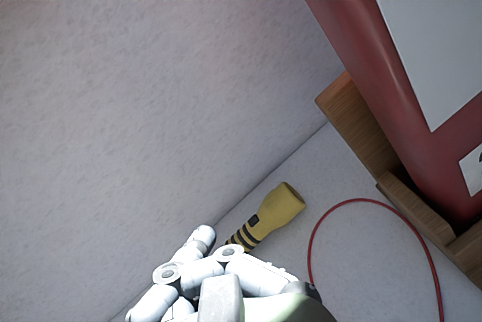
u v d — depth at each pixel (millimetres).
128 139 407
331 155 480
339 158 469
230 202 542
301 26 404
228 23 368
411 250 362
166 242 542
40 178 394
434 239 298
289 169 515
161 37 351
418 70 154
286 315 125
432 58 152
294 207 440
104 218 465
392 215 391
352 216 419
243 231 466
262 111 458
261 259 471
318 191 466
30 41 310
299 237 451
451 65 160
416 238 364
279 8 380
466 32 151
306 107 483
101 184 430
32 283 486
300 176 496
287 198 438
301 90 461
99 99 365
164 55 363
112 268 530
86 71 343
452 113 183
